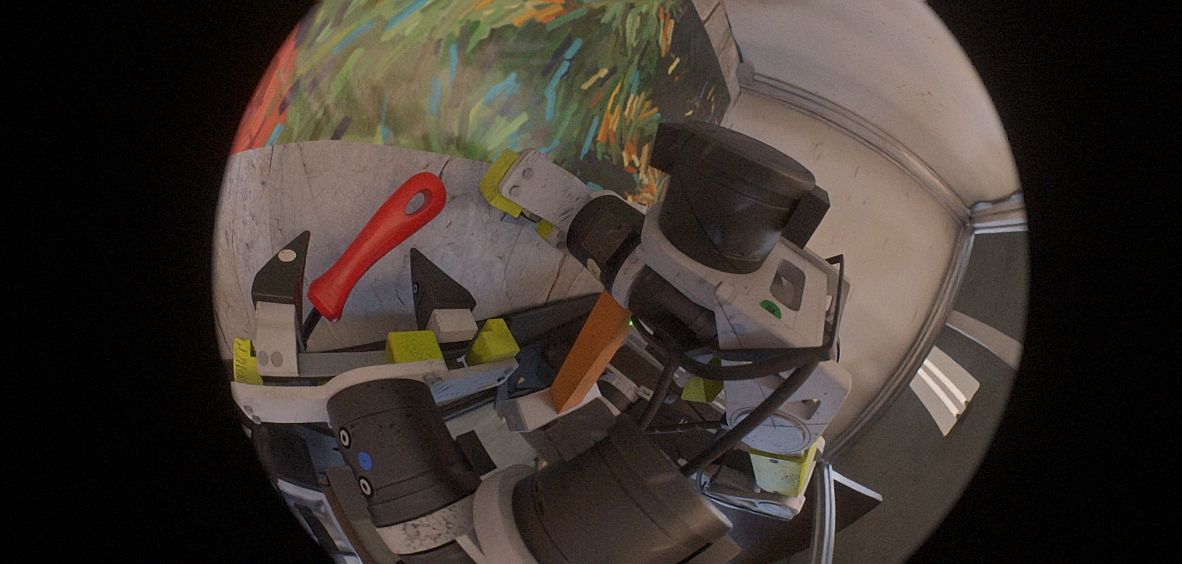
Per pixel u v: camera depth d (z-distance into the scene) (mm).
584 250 152
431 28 75
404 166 125
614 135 277
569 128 224
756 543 501
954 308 582
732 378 66
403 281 165
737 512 570
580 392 171
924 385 580
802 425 73
